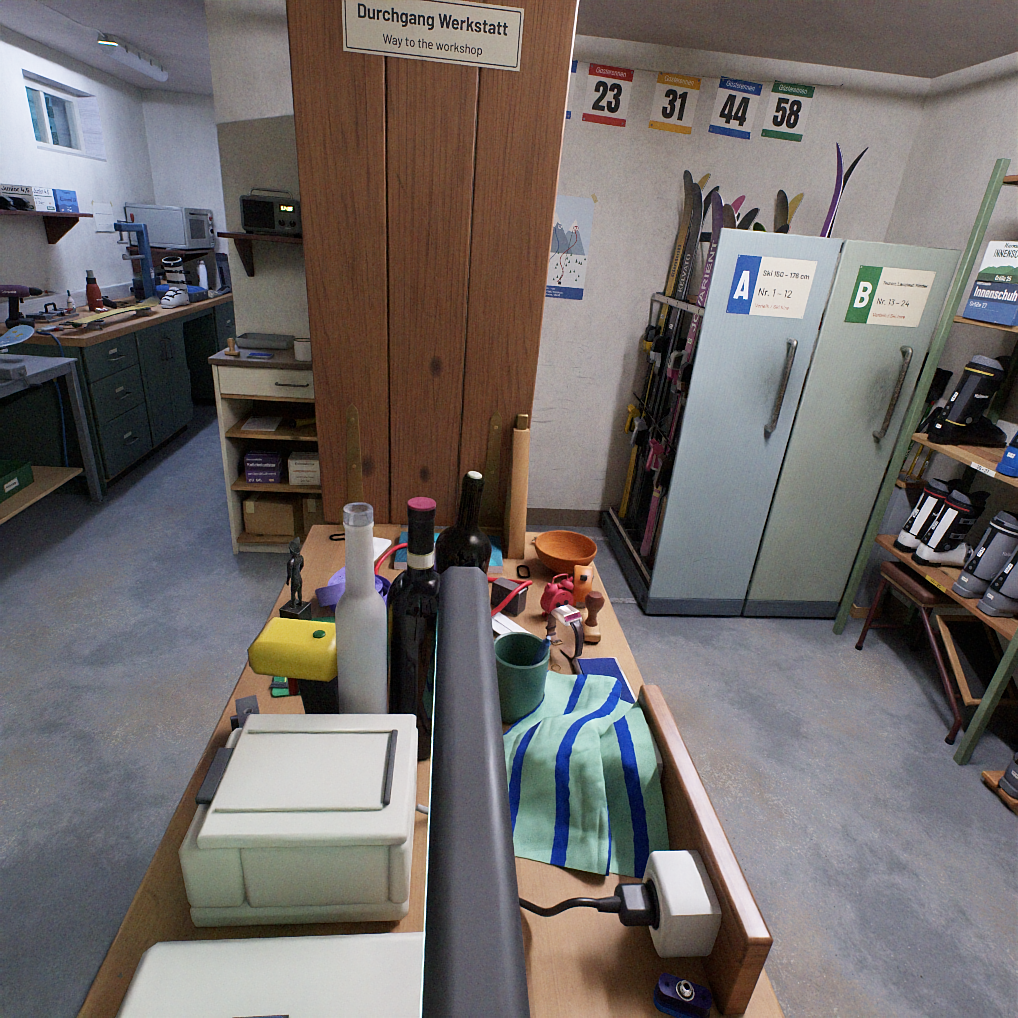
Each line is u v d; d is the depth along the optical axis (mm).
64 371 3030
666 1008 517
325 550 1189
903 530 2459
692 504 2559
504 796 219
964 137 2623
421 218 1016
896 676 2527
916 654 2683
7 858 1544
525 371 1160
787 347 2320
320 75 910
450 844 196
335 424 1184
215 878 516
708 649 2594
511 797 688
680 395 2735
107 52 3305
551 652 953
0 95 3321
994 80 2487
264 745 589
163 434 4099
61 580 2677
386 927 561
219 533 3179
